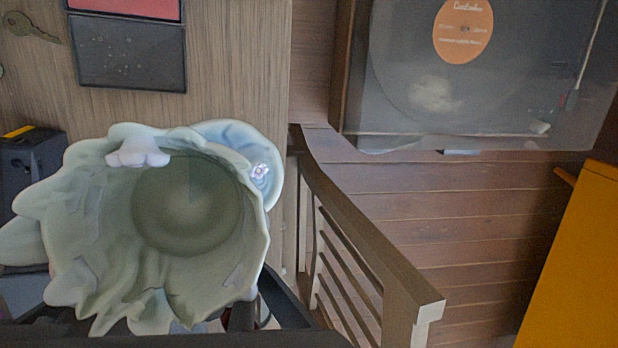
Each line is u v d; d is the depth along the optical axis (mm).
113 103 364
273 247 483
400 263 409
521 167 1482
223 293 103
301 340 63
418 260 1580
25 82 340
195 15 347
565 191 1598
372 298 1617
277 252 488
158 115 379
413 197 1426
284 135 419
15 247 83
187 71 364
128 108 370
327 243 664
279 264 497
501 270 1731
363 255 461
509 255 1696
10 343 61
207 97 382
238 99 390
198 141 89
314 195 671
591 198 1282
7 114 348
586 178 1298
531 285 1829
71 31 324
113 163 85
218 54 366
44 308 104
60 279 88
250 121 403
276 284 116
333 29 560
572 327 1383
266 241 96
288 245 849
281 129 415
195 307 103
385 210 1423
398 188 1391
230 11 352
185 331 472
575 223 1350
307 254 1431
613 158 646
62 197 88
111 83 354
